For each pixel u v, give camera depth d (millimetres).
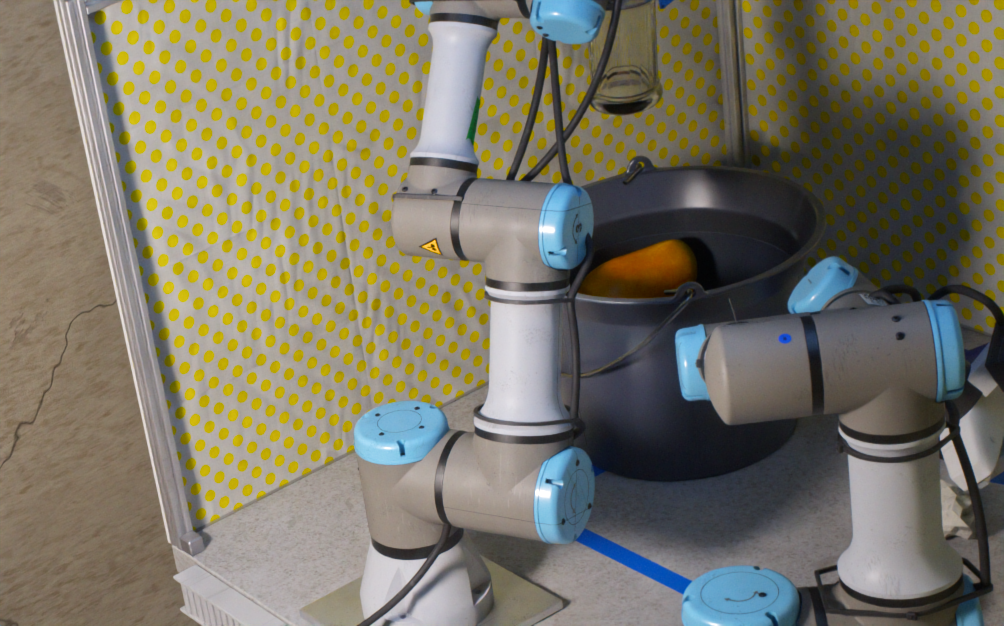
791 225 2485
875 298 2020
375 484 2243
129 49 2332
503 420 2156
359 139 2518
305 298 2547
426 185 2170
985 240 2554
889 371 1764
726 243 2577
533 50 2606
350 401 2627
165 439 2488
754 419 1804
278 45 2424
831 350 1771
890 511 1822
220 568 2495
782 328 1790
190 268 2454
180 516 2531
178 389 2495
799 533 2346
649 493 2460
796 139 2732
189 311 2471
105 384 2883
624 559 2364
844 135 2665
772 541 2343
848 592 1873
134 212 2395
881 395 1775
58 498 2897
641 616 2275
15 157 2715
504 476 2161
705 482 2458
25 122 2708
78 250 2801
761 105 2758
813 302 2057
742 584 1911
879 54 2575
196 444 2531
